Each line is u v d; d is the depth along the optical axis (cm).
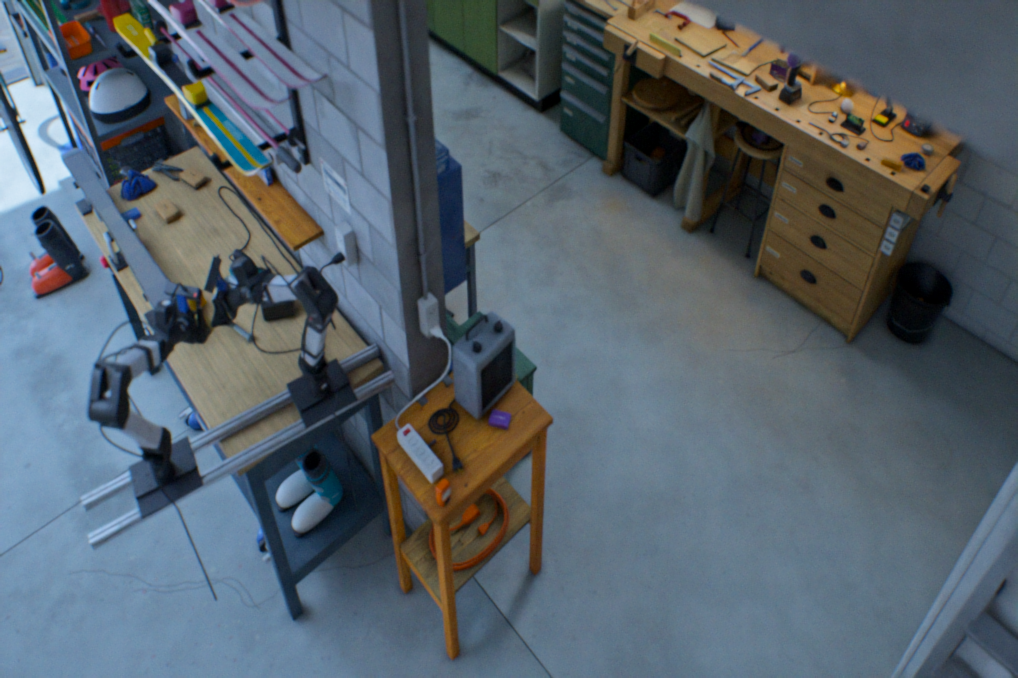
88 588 308.9
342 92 215.2
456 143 521.9
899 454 355.7
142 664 289.1
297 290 222.5
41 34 327.6
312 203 269.2
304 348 231.6
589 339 402.5
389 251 231.8
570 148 519.0
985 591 221.4
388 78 197.9
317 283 227.0
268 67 217.1
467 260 336.9
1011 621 226.3
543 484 282.4
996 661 236.1
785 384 383.2
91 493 229.2
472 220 467.0
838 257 386.4
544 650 294.3
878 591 311.1
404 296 239.1
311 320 227.3
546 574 315.1
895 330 403.9
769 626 301.1
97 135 329.2
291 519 304.4
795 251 406.0
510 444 254.3
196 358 269.5
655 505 336.9
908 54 89.5
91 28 324.7
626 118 499.3
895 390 381.2
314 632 298.0
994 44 82.1
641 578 314.2
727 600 308.1
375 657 291.9
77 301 418.1
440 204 242.6
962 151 375.9
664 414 370.2
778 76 394.8
